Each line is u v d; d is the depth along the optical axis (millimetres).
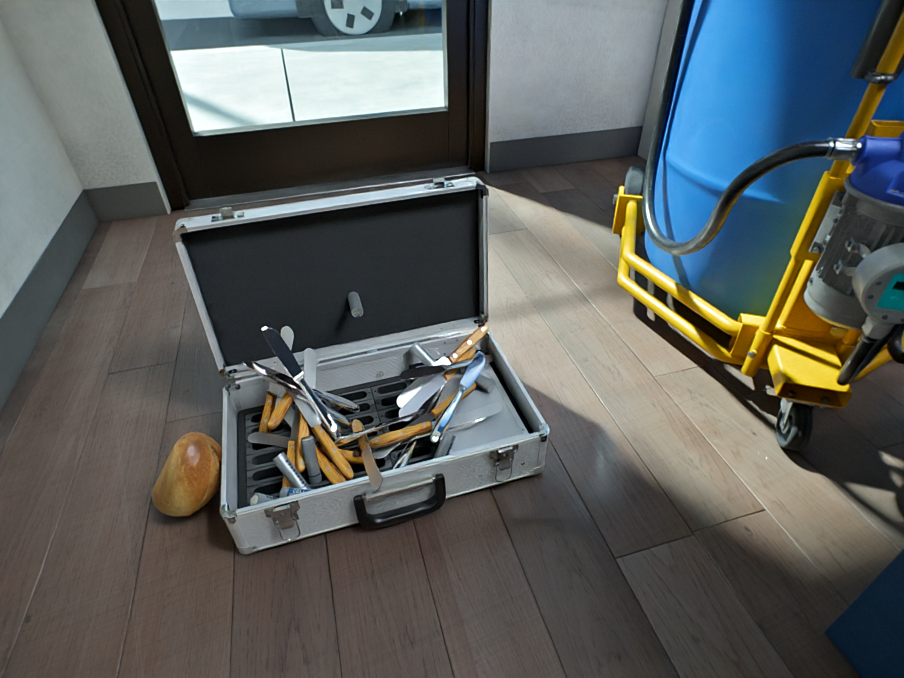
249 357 891
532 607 681
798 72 742
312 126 1610
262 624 669
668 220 1028
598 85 1727
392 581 711
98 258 1394
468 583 707
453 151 1779
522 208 1587
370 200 791
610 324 1143
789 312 867
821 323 862
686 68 919
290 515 701
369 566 728
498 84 1639
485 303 952
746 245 899
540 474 843
